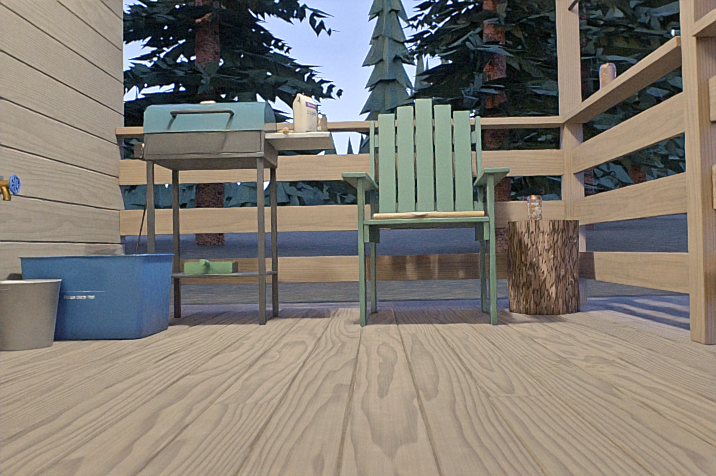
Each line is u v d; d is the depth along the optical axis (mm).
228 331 2462
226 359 1822
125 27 8678
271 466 908
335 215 3294
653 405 1200
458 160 3045
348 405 1274
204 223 3309
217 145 2651
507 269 3268
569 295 2848
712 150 1895
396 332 2337
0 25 2268
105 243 3155
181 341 2208
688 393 1287
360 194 2545
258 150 2647
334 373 1586
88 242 2959
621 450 942
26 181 2430
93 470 901
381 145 3100
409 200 3039
